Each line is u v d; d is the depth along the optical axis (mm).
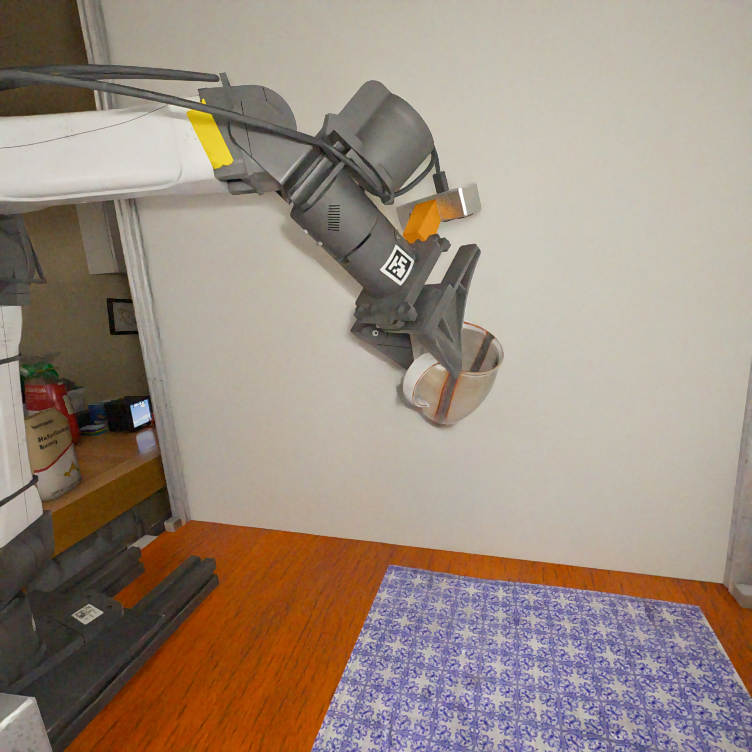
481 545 596
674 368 480
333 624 494
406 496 613
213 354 654
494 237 503
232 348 641
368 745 361
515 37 453
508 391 538
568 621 475
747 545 485
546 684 404
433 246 379
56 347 1643
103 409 1389
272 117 300
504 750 350
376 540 644
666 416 493
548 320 506
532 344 517
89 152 303
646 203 453
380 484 621
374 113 326
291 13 512
